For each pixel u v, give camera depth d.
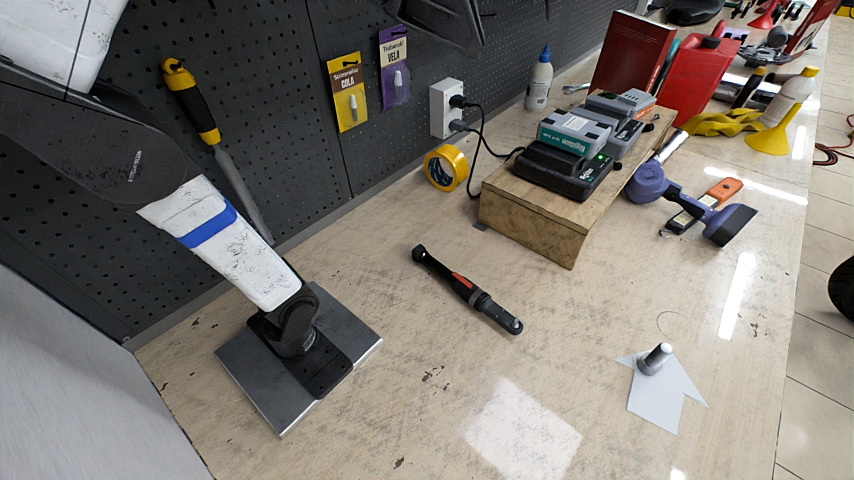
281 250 0.696
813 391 1.400
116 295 0.495
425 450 0.467
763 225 0.784
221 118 0.494
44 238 0.406
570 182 0.633
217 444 0.469
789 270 0.693
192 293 0.585
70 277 0.443
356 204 0.806
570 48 1.335
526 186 0.686
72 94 0.206
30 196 0.381
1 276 0.369
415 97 0.787
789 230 0.773
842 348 1.532
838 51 4.309
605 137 0.617
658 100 1.077
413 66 0.737
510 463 0.457
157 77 0.418
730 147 1.016
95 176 0.234
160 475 0.333
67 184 0.400
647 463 0.459
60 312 0.433
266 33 0.488
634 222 0.786
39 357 0.310
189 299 0.586
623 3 1.561
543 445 0.472
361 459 0.459
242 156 0.543
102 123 0.222
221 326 0.593
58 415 0.268
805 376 1.442
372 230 0.759
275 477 0.444
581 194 0.633
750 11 2.123
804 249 1.948
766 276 0.681
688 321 0.609
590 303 0.633
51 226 0.406
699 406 0.510
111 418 0.337
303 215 0.693
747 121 1.111
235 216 0.341
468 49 0.307
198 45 0.434
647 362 0.532
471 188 0.867
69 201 0.408
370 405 0.506
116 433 0.323
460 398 0.514
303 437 0.476
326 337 0.553
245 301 0.628
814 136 1.066
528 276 0.675
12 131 0.198
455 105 0.817
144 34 0.392
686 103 1.038
